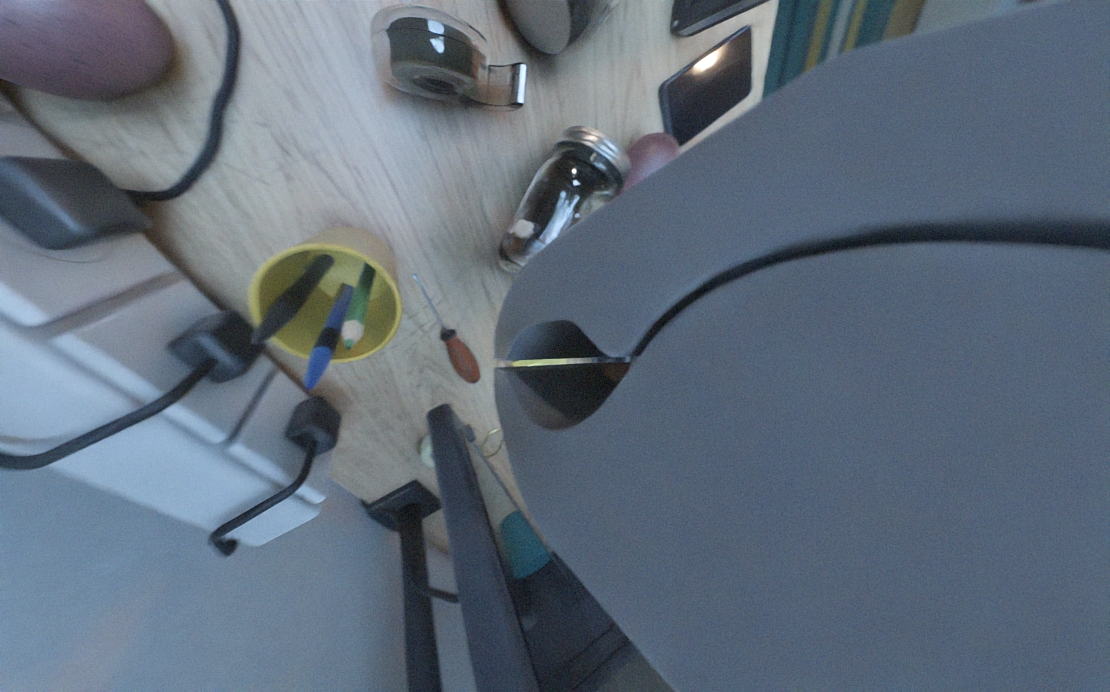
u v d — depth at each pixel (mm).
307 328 169
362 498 346
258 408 177
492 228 260
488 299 294
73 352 101
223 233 175
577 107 241
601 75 236
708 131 318
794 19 1113
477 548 102
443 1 170
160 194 149
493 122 218
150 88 133
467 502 118
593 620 665
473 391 345
